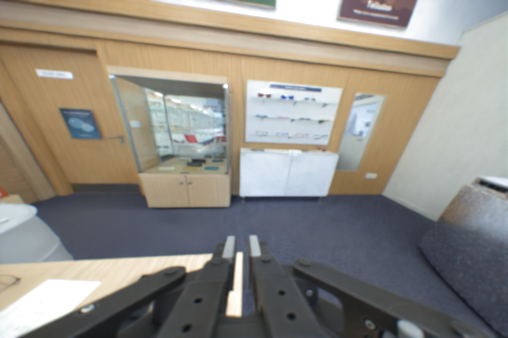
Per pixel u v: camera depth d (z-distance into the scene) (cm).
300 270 7.0
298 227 166.5
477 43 162.9
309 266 7.3
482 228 96.3
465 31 171.4
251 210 195.0
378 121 208.9
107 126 182.6
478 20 170.9
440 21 167.5
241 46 156.2
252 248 9.4
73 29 136.8
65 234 138.5
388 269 121.0
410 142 225.7
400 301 5.1
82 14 134.5
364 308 5.1
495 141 149.1
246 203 211.9
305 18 154.1
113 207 184.7
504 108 144.5
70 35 140.3
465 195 112.3
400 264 126.3
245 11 147.1
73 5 129.2
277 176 196.8
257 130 193.8
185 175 167.0
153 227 153.9
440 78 192.6
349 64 172.3
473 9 165.9
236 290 43.6
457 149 175.6
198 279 6.2
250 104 179.6
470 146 165.6
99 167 203.0
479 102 160.2
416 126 218.5
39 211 169.3
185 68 160.2
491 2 164.8
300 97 182.1
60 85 161.0
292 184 204.8
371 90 190.0
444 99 188.5
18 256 65.0
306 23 150.9
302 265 7.3
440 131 191.4
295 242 144.3
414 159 219.7
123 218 165.3
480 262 93.9
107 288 42.3
